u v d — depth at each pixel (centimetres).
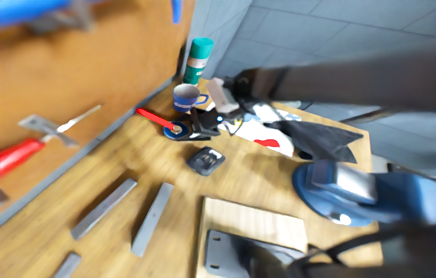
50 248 26.2
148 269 24.9
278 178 34.6
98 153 37.4
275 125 42.3
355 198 24.3
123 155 37.2
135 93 35.9
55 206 30.2
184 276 24.5
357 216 28.0
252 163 36.7
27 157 16.4
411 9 57.9
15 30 12.2
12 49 12.8
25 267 24.7
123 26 20.7
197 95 41.7
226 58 115.7
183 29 35.1
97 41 18.9
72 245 26.6
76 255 25.6
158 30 27.6
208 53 39.0
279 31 84.3
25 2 8.1
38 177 26.5
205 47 36.4
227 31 76.5
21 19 8.6
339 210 28.5
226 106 21.4
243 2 66.4
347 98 10.1
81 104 23.7
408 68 7.5
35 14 8.9
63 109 21.4
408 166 122.9
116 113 34.6
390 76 8.1
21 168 22.0
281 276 16.2
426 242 7.2
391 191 22.7
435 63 6.7
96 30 17.9
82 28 10.4
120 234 27.7
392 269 8.7
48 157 25.3
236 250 24.8
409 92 7.5
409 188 21.4
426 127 91.3
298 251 24.9
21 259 25.3
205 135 35.5
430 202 19.9
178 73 55.9
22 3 8.0
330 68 10.8
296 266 14.2
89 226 26.5
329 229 28.9
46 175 28.0
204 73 98.5
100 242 26.9
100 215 27.5
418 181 21.6
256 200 31.7
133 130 41.8
